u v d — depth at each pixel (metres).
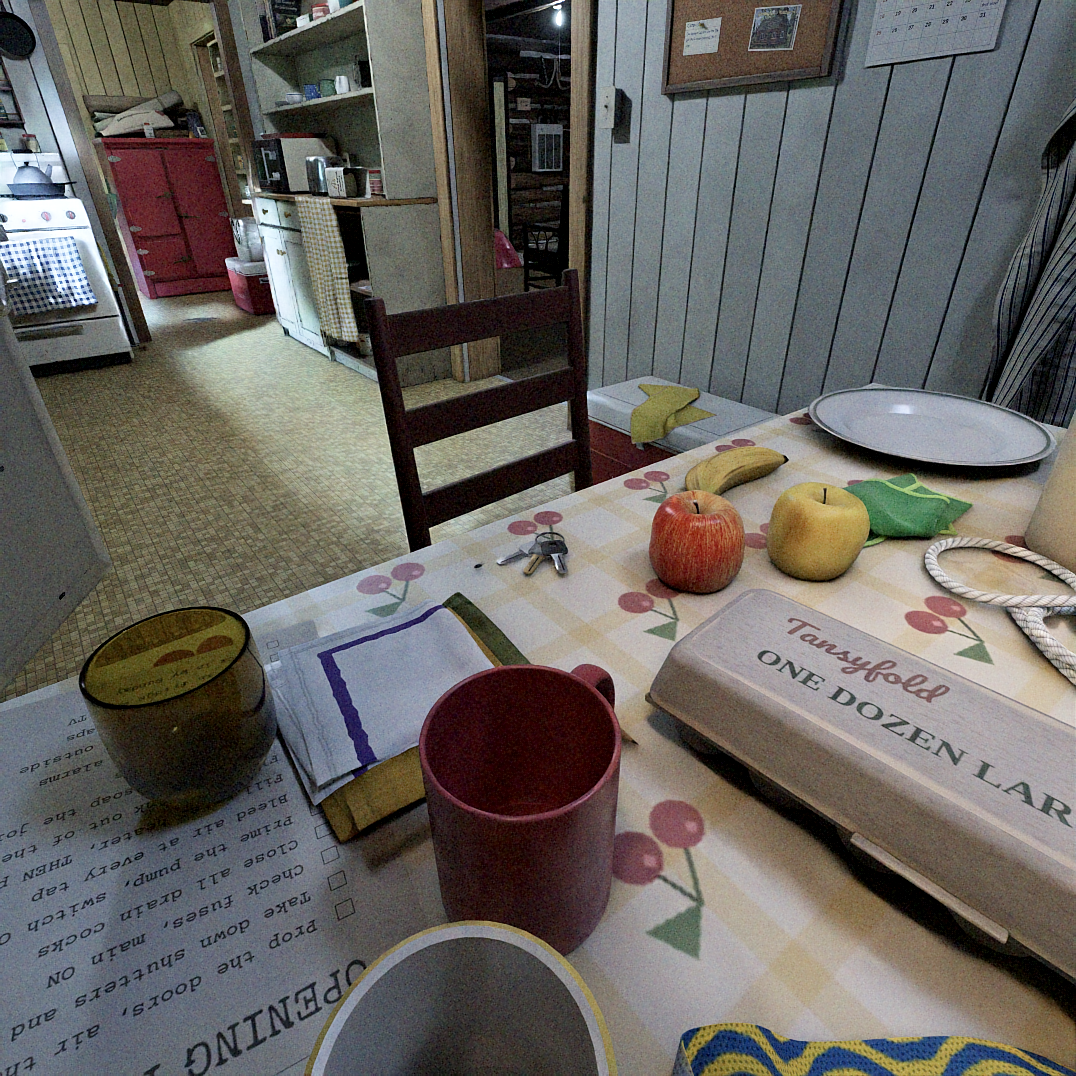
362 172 3.129
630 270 2.309
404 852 0.317
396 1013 0.196
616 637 0.458
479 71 2.897
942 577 0.501
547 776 0.322
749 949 0.276
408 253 3.168
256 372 3.732
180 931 0.285
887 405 0.841
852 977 0.266
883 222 1.597
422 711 0.378
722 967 0.270
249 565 1.930
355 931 0.284
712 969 0.270
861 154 1.588
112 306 3.719
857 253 1.670
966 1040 0.244
